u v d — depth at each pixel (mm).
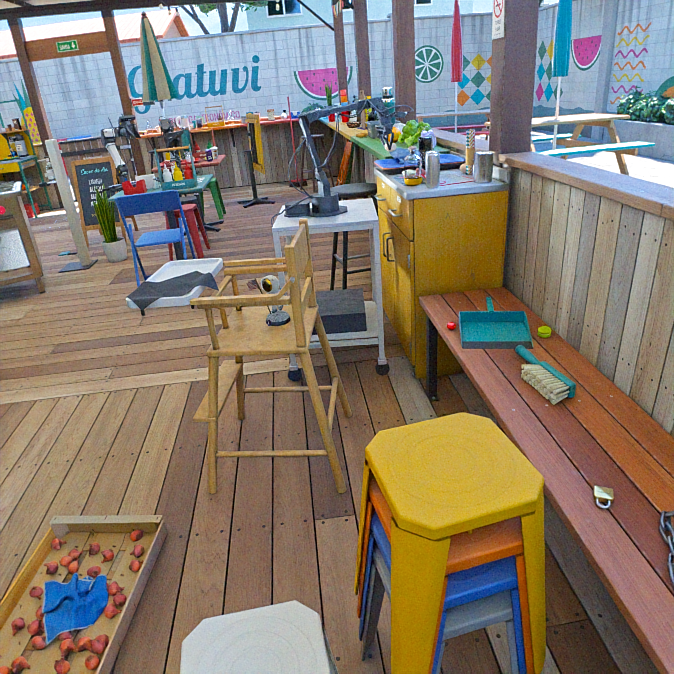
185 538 1690
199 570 1568
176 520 1767
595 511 1077
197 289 1632
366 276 3839
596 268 1586
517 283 2196
